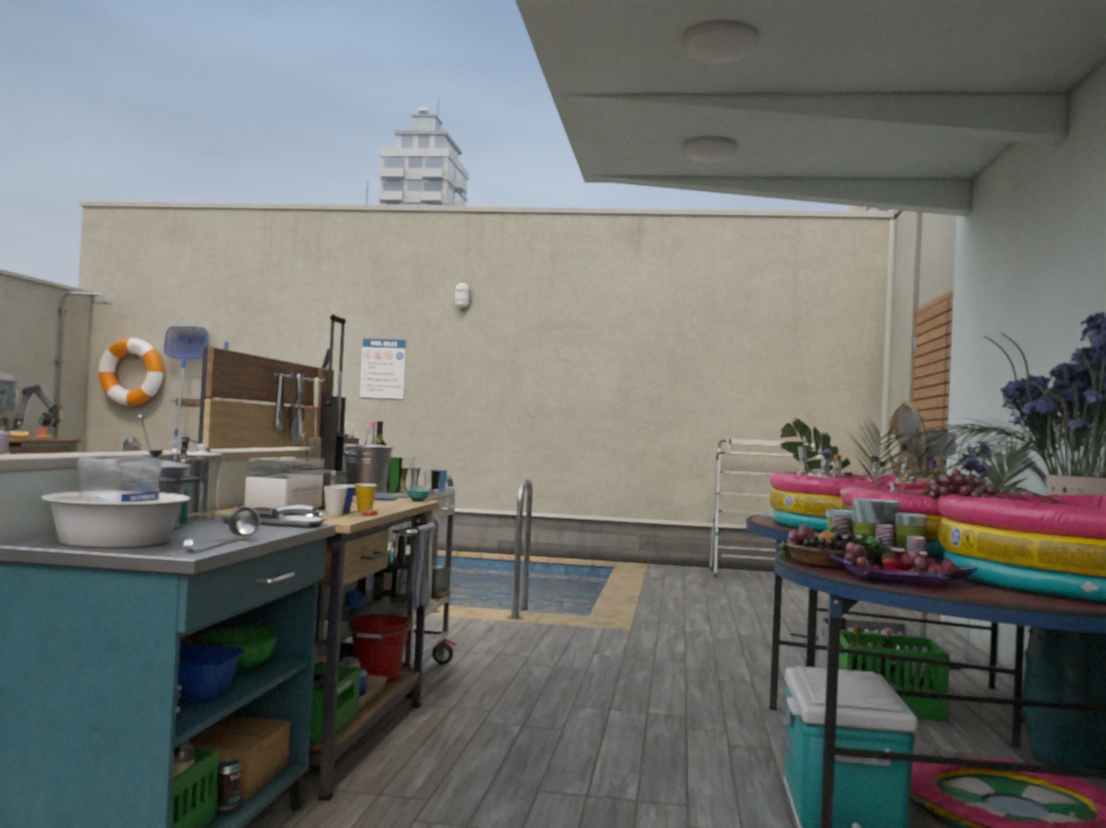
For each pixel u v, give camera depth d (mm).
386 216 8352
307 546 2499
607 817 2661
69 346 8434
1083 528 2243
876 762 2495
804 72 4174
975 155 5230
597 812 2692
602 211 8069
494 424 8174
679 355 7969
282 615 2629
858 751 2475
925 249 6907
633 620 5525
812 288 7832
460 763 3034
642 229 8038
